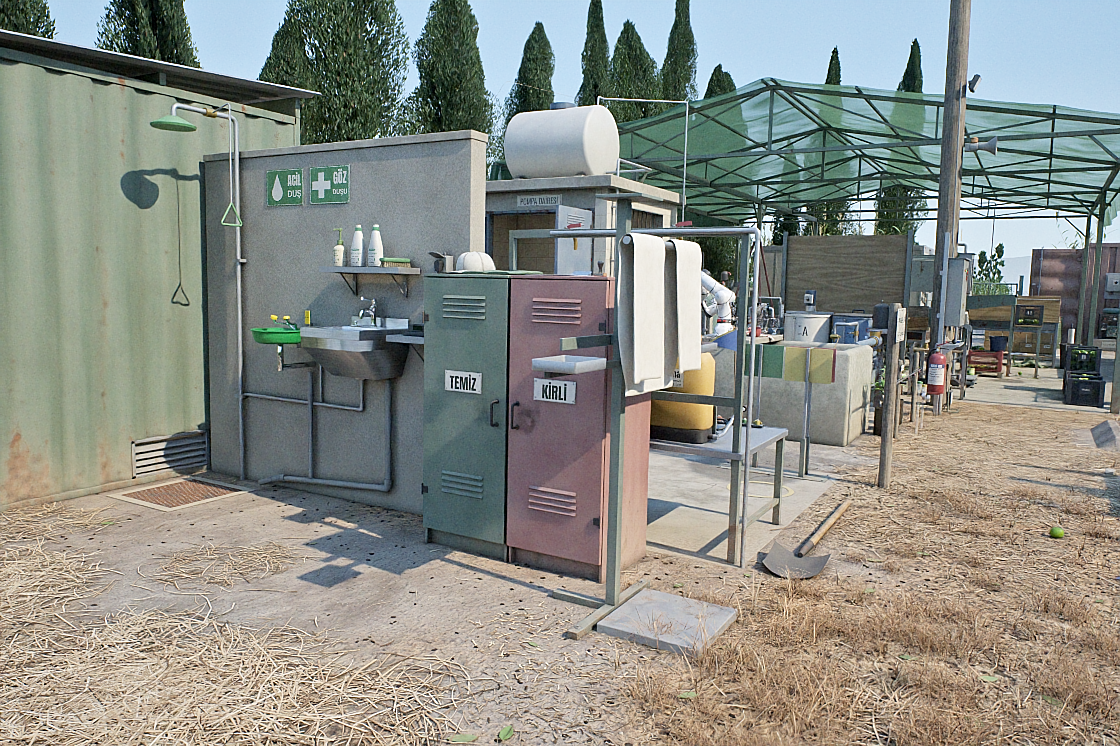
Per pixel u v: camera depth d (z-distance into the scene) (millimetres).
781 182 12875
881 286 9713
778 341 7457
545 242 11589
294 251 4530
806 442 5315
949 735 2229
